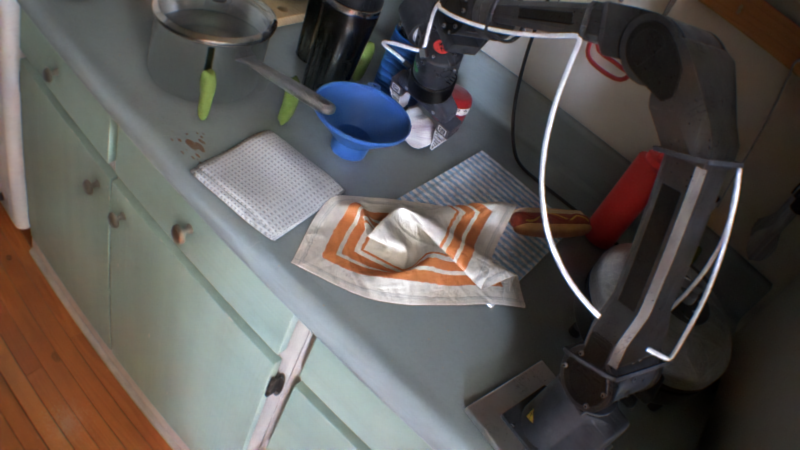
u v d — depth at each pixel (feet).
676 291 1.569
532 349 2.281
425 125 2.823
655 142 3.007
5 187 4.444
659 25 1.350
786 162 2.597
